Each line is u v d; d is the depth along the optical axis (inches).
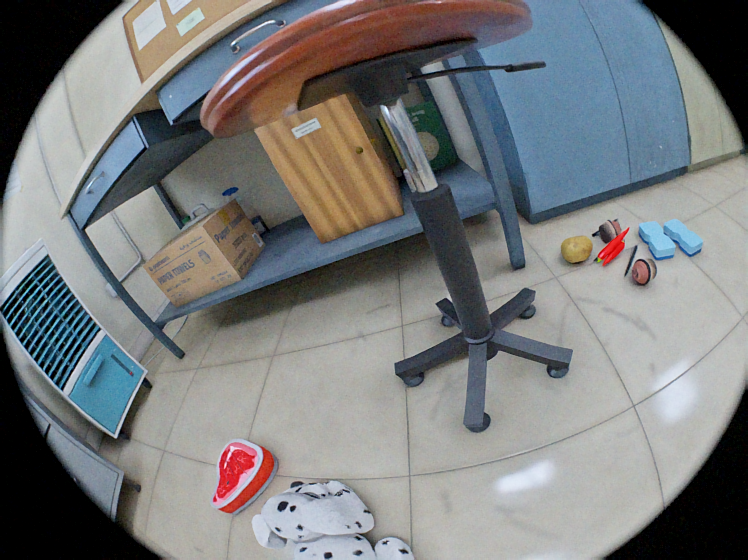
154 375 38.06
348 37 4.41
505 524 9.47
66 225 33.14
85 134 34.59
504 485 11.99
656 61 15.38
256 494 15.67
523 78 22.02
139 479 17.44
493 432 15.66
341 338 29.98
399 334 27.32
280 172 27.57
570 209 31.80
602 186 28.35
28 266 15.58
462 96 18.84
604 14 13.73
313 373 26.96
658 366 12.43
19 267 13.56
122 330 44.12
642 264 17.83
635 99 20.43
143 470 18.95
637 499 5.89
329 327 32.34
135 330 47.85
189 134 26.59
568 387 15.71
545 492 10.27
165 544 8.71
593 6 13.46
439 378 21.38
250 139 42.17
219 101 5.99
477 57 22.06
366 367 25.28
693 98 16.21
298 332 33.73
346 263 43.78
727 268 12.23
